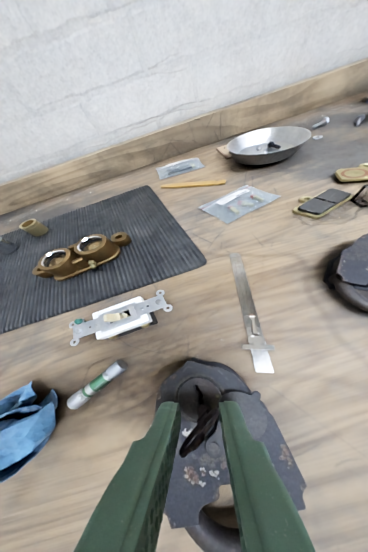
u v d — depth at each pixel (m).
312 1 0.265
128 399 0.135
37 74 0.255
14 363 0.174
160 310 0.174
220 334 0.149
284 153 0.259
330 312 0.141
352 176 0.220
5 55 0.235
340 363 0.121
